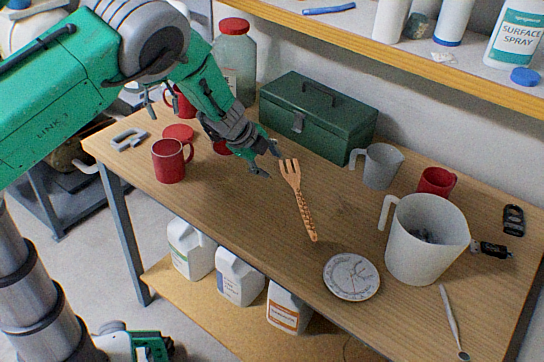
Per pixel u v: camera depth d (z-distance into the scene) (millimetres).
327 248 1037
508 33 861
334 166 1262
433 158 1310
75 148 2235
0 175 468
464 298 954
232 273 1531
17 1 1579
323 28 997
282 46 1444
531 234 1106
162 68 534
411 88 1235
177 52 535
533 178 1153
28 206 2161
